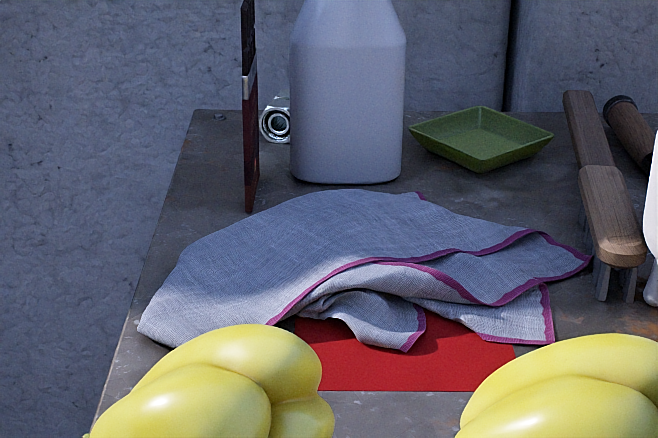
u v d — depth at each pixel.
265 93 1.020
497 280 0.650
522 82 0.980
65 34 0.992
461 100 1.025
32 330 1.137
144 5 0.981
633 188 0.801
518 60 1.000
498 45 1.000
